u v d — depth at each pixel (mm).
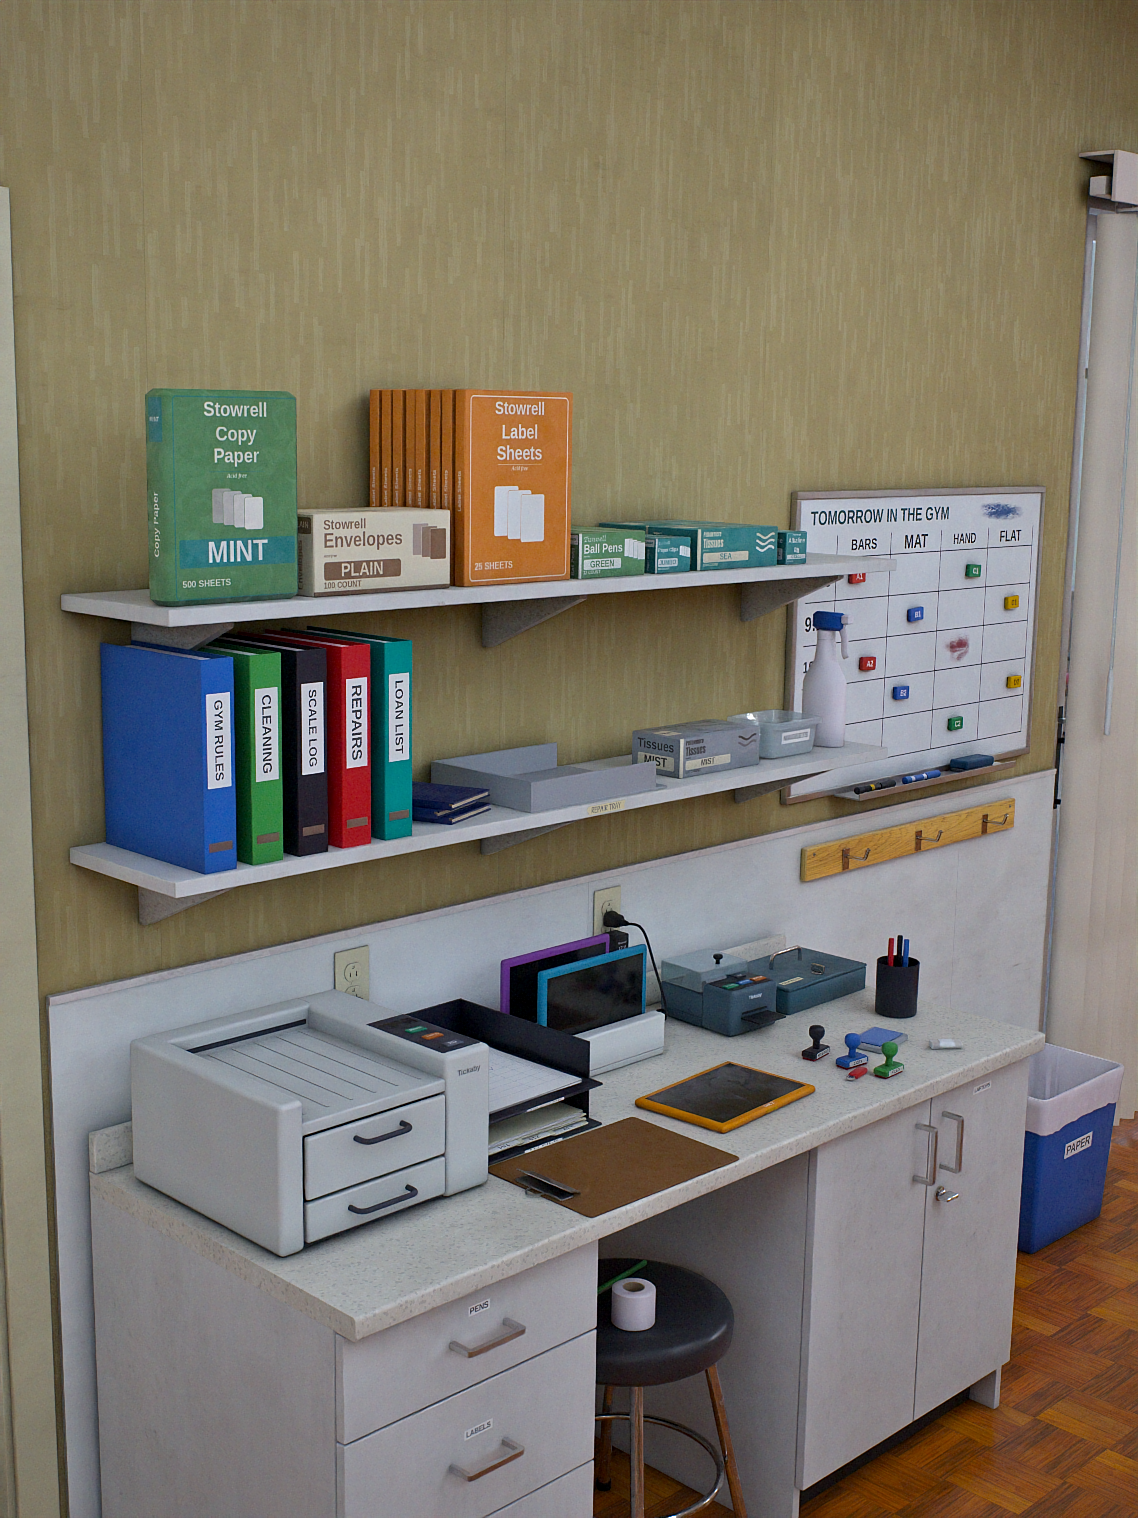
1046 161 4154
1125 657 4589
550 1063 2985
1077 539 4451
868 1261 3126
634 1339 2835
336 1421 2336
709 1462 3228
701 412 3455
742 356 3515
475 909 3211
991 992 4468
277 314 2761
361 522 2615
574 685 3318
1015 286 4135
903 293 3845
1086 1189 4340
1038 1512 3208
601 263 3219
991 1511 3209
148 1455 2684
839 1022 3437
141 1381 2672
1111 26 4268
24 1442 2707
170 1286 2582
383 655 2664
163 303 2623
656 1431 3314
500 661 3182
